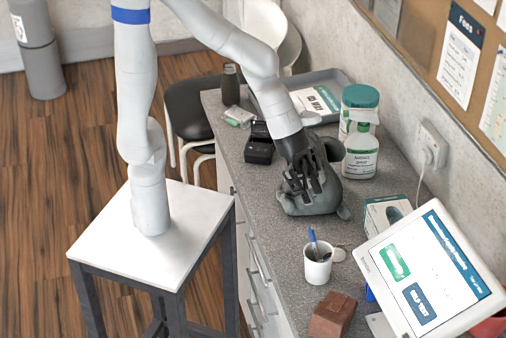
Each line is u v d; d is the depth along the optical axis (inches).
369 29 80.48
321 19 96.20
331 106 84.28
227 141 79.54
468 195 64.77
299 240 66.94
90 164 133.06
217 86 112.68
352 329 58.55
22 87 155.09
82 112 146.95
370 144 71.16
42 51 143.61
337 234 67.51
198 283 109.18
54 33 156.77
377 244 55.73
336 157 68.41
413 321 49.98
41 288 108.65
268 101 57.26
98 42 161.17
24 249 115.40
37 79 147.58
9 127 143.01
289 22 109.12
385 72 78.29
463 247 51.33
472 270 49.76
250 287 87.26
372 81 82.48
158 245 69.10
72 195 126.03
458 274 50.19
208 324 102.85
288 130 57.79
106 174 130.63
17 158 134.80
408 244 54.07
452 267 50.80
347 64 89.57
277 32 102.45
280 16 103.97
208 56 164.70
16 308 105.52
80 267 68.90
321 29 96.97
